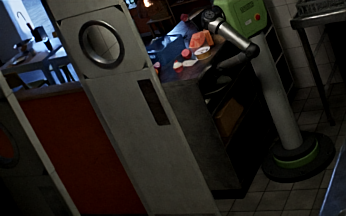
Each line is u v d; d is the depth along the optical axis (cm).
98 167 405.9
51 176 235.9
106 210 426.4
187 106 373.2
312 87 505.2
